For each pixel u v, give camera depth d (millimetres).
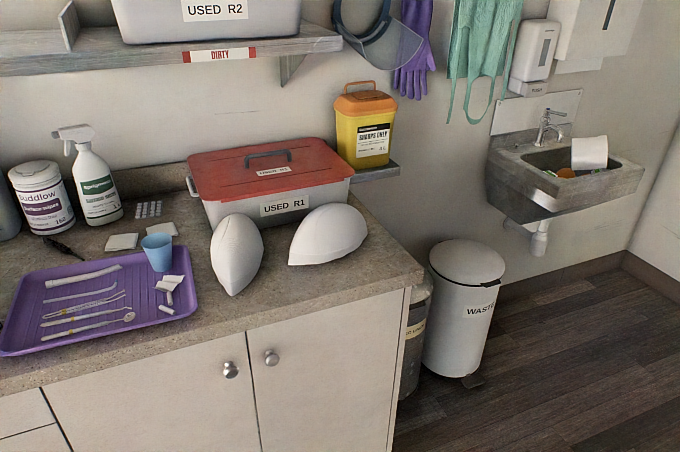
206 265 1055
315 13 1277
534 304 2303
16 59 818
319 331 1075
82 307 918
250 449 1199
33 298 950
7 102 1107
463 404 1801
